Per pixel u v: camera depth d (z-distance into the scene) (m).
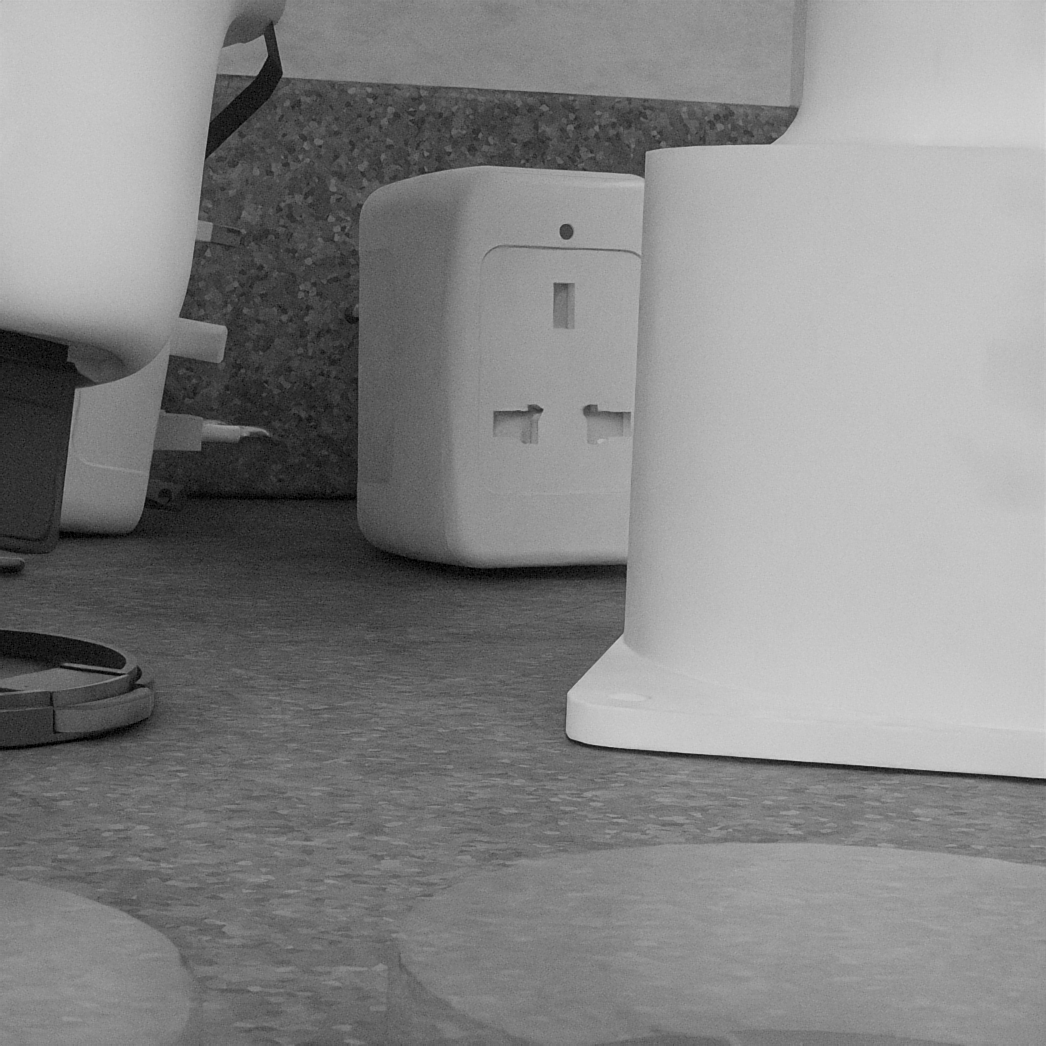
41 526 0.316
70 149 0.297
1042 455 0.301
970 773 0.306
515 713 0.334
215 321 0.592
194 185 0.314
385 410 0.486
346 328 0.601
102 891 0.234
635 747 0.310
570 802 0.281
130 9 0.302
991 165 0.300
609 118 0.612
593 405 0.478
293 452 0.600
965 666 0.306
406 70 0.616
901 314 0.307
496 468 0.467
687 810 0.279
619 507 0.479
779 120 0.624
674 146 0.618
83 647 0.340
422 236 0.471
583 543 0.476
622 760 0.306
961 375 0.304
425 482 0.471
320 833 0.261
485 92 0.604
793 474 0.317
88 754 0.296
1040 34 0.318
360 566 0.482
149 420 0.510
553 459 0.473
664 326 0.342
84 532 0.511
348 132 0.596
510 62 0.623
